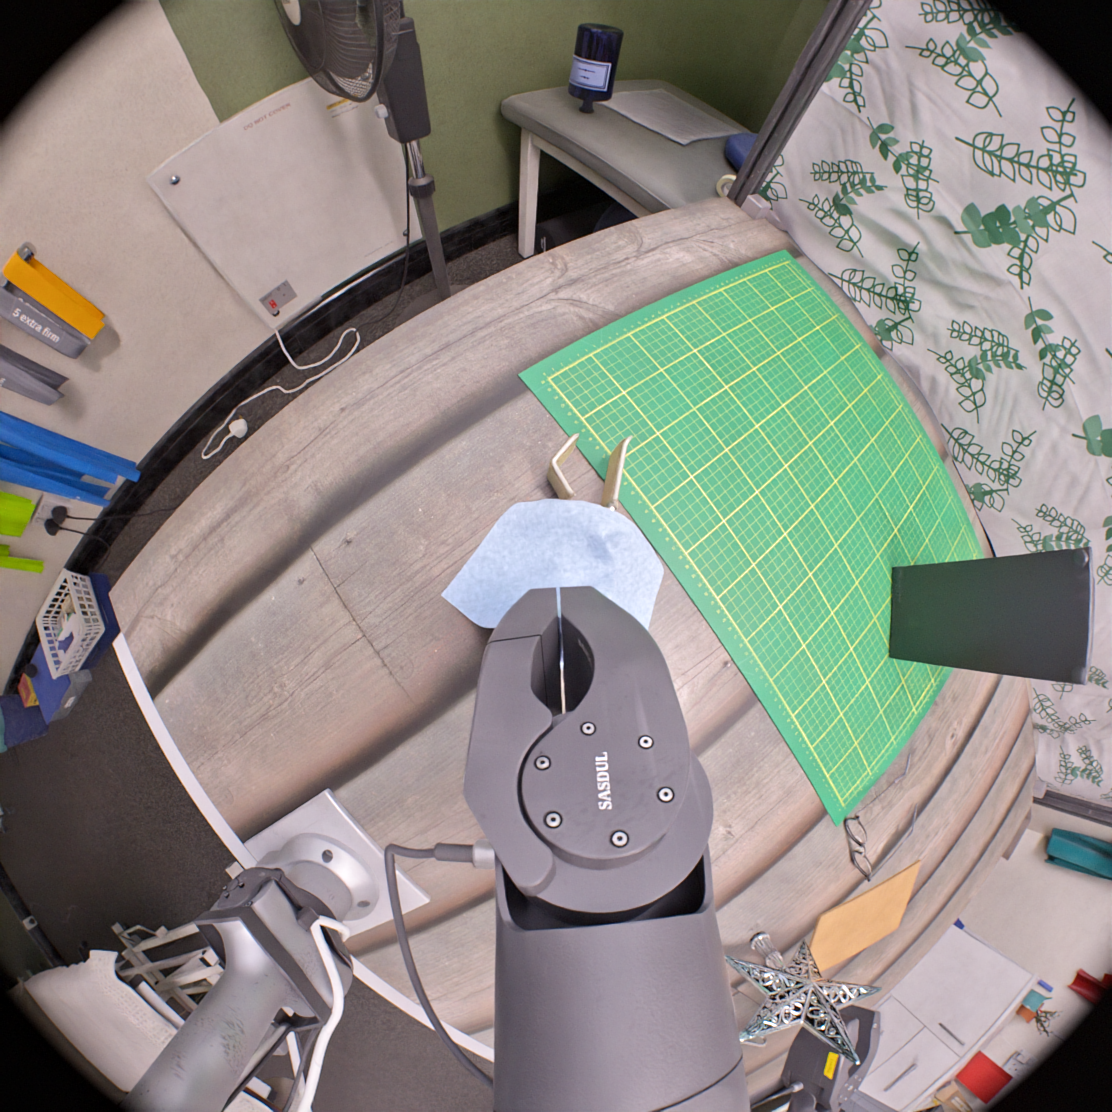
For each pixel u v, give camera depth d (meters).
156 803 0.836
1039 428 0.242
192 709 0.280
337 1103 0.624
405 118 0.386
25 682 0.663
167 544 0.294
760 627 0.334
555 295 0.356
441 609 0.315
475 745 0.101
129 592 0.283
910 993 0.600
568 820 0.083
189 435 0.933
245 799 0.276
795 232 0.397
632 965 0.057
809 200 0.342
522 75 0.571
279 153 0.441
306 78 0.322
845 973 0.297
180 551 0.295
